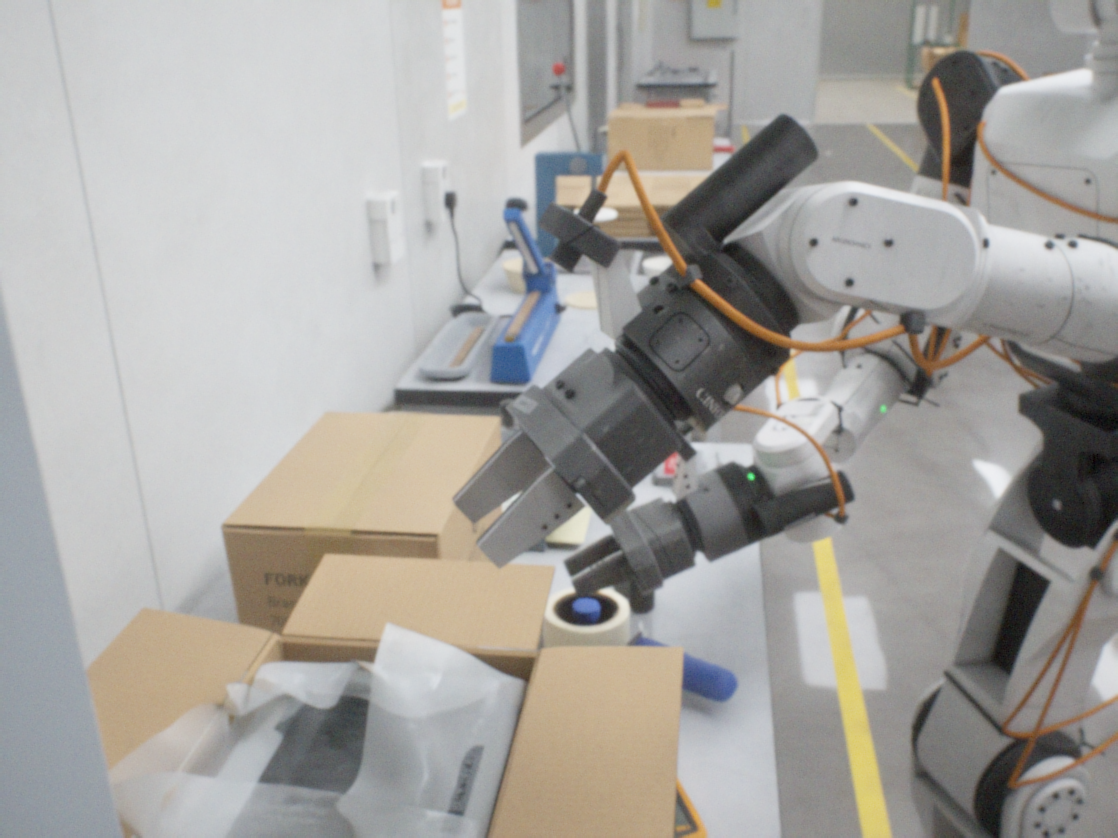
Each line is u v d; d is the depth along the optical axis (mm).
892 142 10602
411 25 2336
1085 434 1084
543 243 2979
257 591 1103
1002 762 1180
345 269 1959
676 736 741
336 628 900
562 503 599
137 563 1266
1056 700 1188
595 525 1547
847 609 2705
